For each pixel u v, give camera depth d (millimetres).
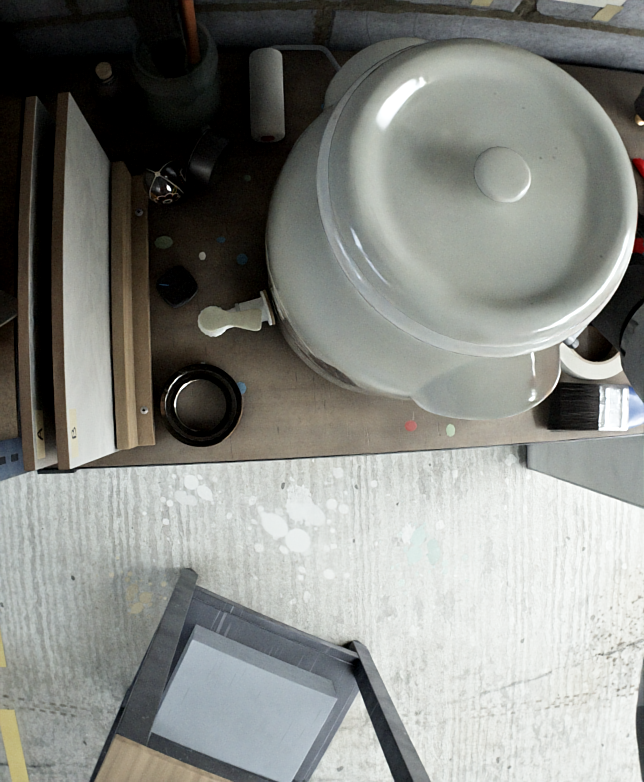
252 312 614
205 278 701
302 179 447
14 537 1537
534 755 1664
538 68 377
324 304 453
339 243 378
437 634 1638
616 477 1125
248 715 1340
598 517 1685
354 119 365
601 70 751
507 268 382
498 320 371
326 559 1612
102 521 1560
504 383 455
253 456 704
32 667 1535
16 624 1533
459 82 380
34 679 1534
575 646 1676
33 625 1537
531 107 385
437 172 379
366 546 1622
